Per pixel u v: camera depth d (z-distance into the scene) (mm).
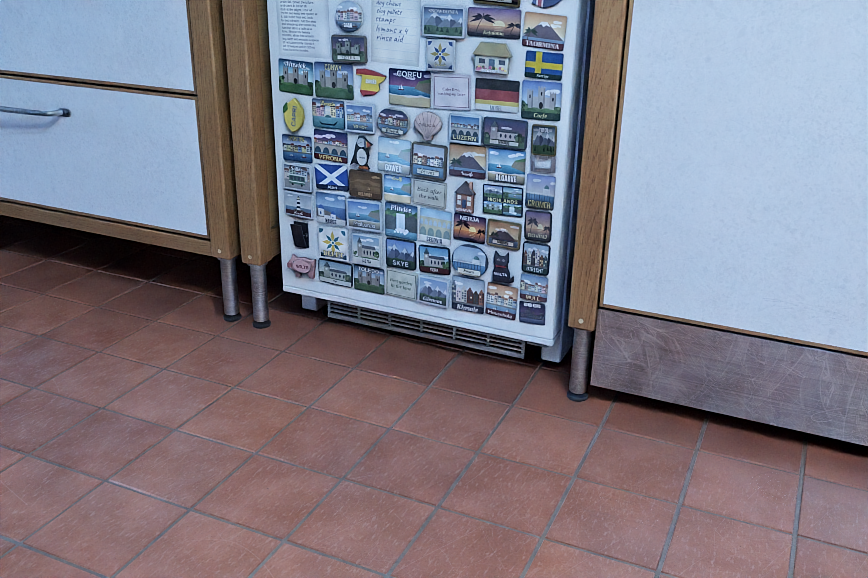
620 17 1250
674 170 1302
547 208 1432
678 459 1354
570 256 1532
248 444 1375
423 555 1140
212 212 1699
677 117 1273
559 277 1487
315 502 1241
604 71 1287
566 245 1492
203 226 1729
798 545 1170
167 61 1623
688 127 1271
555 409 1488
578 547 1162
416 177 1517
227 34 1539
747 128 1238
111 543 1153
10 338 1707
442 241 1537
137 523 1192
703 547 1163
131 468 1310
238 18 1518
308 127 1574
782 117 1213
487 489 1275
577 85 1375
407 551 1151
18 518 1198
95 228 1855
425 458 1347
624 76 1283
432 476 1303
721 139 1258
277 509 1225
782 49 1183
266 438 1392
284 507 1229
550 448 1378
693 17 1216
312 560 1128
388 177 1537
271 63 1559
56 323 1773
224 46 1593
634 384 1461
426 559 1133
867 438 1328
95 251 2157
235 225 1721
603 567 1124
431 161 1483
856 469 1336
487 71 1385
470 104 1425
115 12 1633
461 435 1408
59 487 1264
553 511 1232
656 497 1265
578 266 1415
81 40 1692
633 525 1204
